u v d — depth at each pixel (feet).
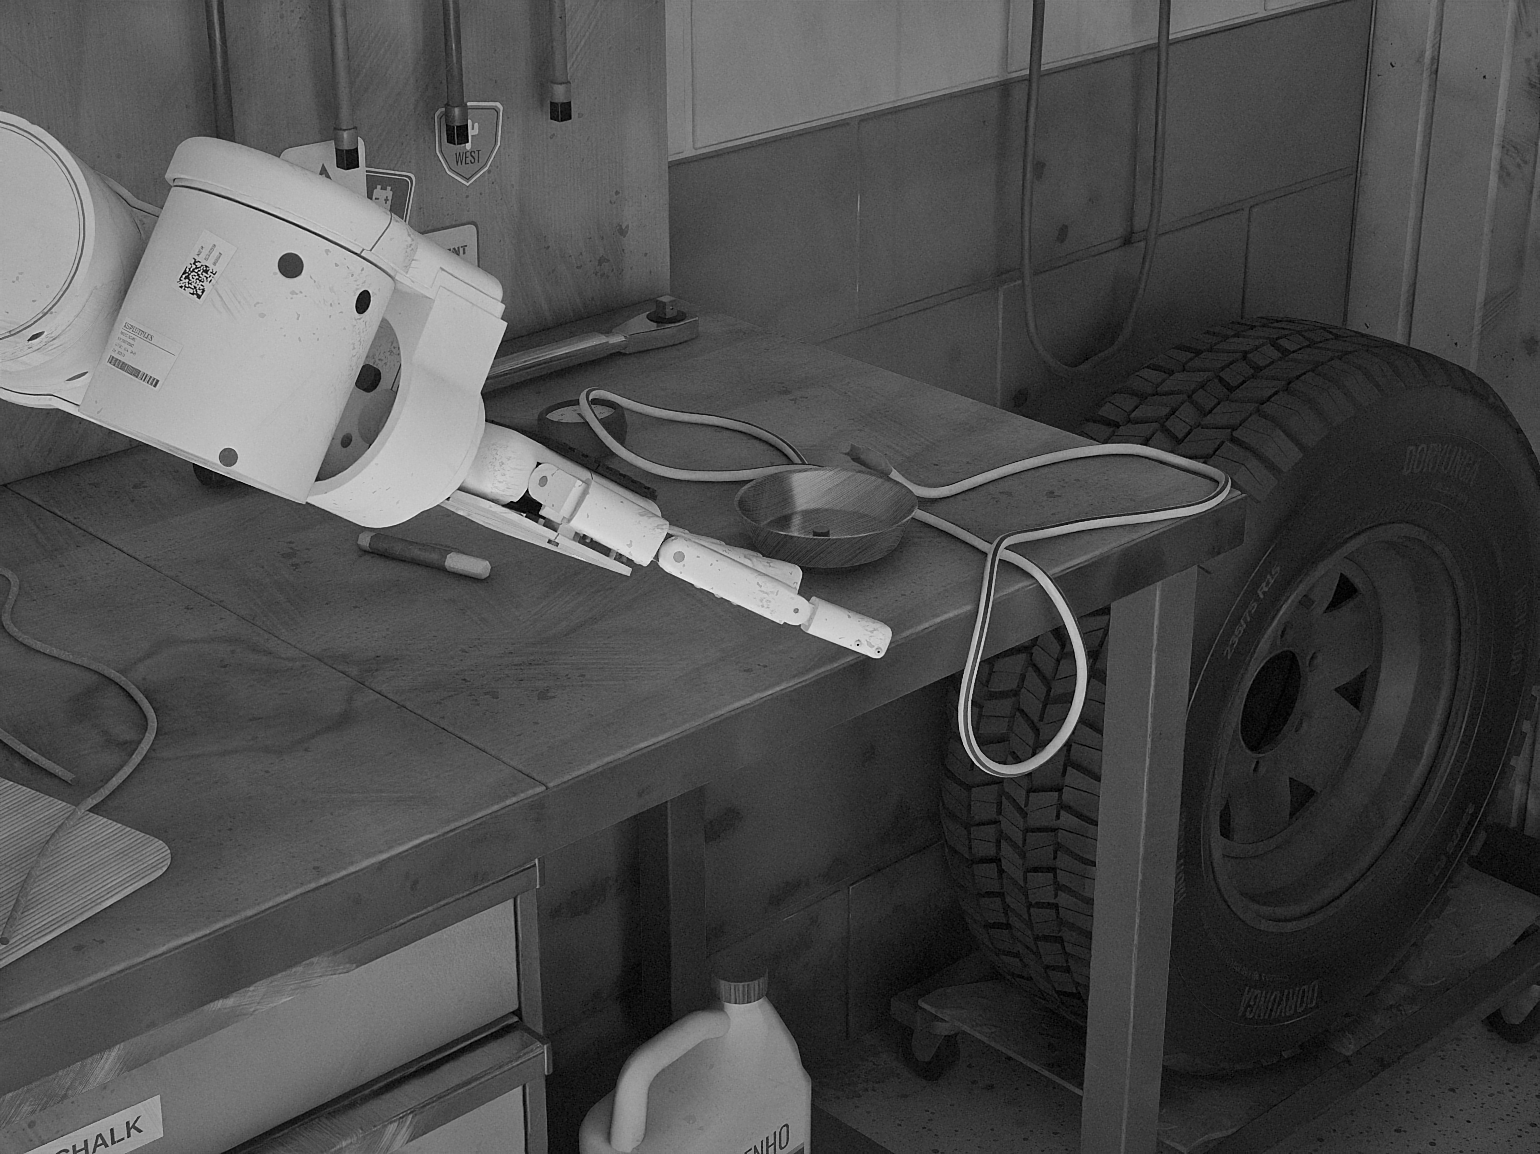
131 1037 4.276
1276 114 9.299
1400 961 9.040
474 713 5.039
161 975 4.280
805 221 7.833
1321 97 9.457
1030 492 6.044
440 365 2.847
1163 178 8.961
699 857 7.940
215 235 2.658
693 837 7.894
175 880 4.477
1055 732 7.633
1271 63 9.189
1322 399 7.754
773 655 5.269
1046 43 8.340
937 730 9.019
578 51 6.874
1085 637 7.593
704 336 7.039
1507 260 9.441
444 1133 5.047
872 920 9.082
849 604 5.489
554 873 7.920
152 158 6.099
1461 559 8.526
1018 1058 8.432
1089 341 8.945
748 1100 6.774
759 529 5.559
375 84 6.466
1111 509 5.952
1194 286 9.265
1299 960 8.515
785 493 5.820
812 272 7.919
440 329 2.836
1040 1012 8.777
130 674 5.193
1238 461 7.610
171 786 4.777
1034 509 5.953
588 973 8.158
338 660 5.250
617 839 8.066
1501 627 8.768
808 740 8.562
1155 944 6.555
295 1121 4.791
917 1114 8.844
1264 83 9.196
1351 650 8.709
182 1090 4.564
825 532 5.610
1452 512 8.334
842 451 5.745
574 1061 8.244
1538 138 9.197
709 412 6.517
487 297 2.876
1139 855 6.397
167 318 2.657
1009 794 7.819
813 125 7.750
